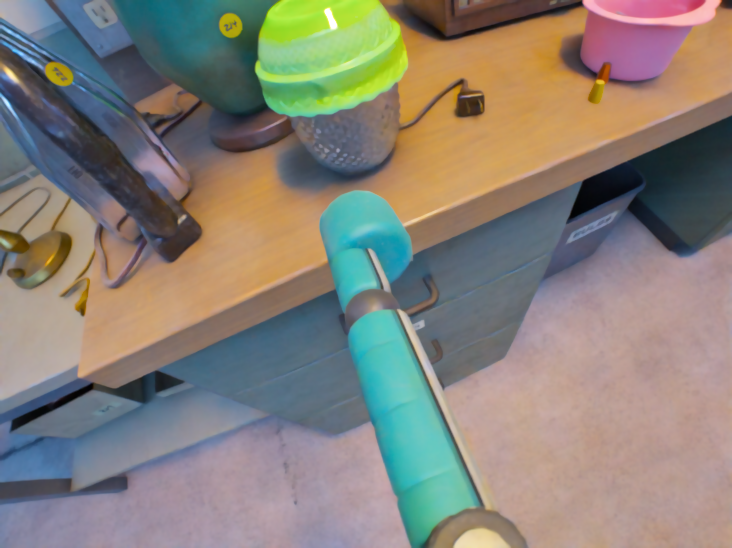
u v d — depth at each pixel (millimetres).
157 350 275
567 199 392
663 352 971
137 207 244
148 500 1025
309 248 280
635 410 908
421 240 297
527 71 360
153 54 262
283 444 1060
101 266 317
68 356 401
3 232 454
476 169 291
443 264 401
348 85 210
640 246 1171
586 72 343
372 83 216
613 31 291
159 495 1028
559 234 460
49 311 454
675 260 1114
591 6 296
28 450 1202
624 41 291
